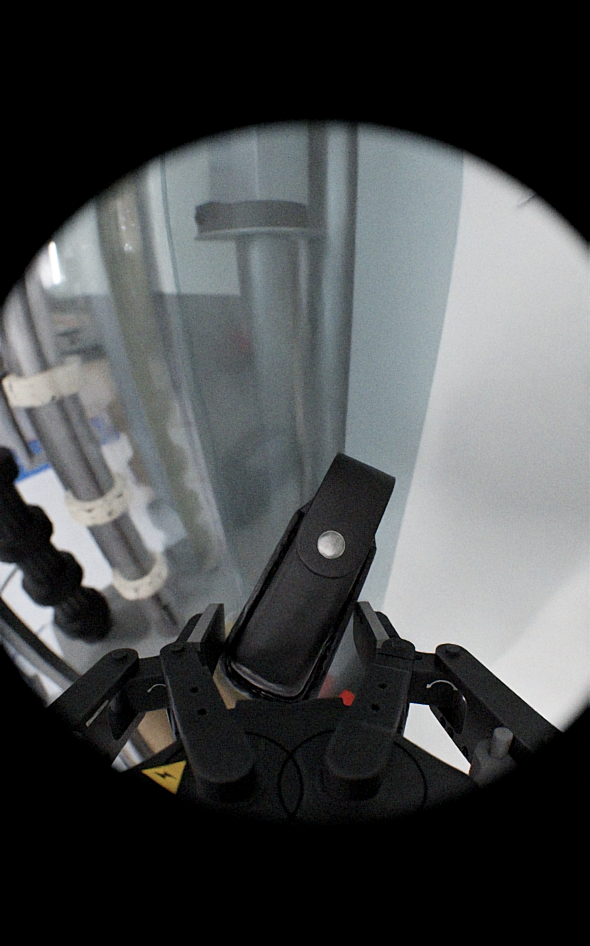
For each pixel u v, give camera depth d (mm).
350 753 57
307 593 134
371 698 77
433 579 421
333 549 136
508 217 195
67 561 711
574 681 326
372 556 162
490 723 74
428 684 101
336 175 270
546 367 228
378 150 225
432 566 411
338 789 52
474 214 210
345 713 78
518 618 351
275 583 135
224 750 56
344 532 141
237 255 272
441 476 341
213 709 71
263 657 123
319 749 66
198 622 125
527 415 255
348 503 146
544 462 261
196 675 84
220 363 532
